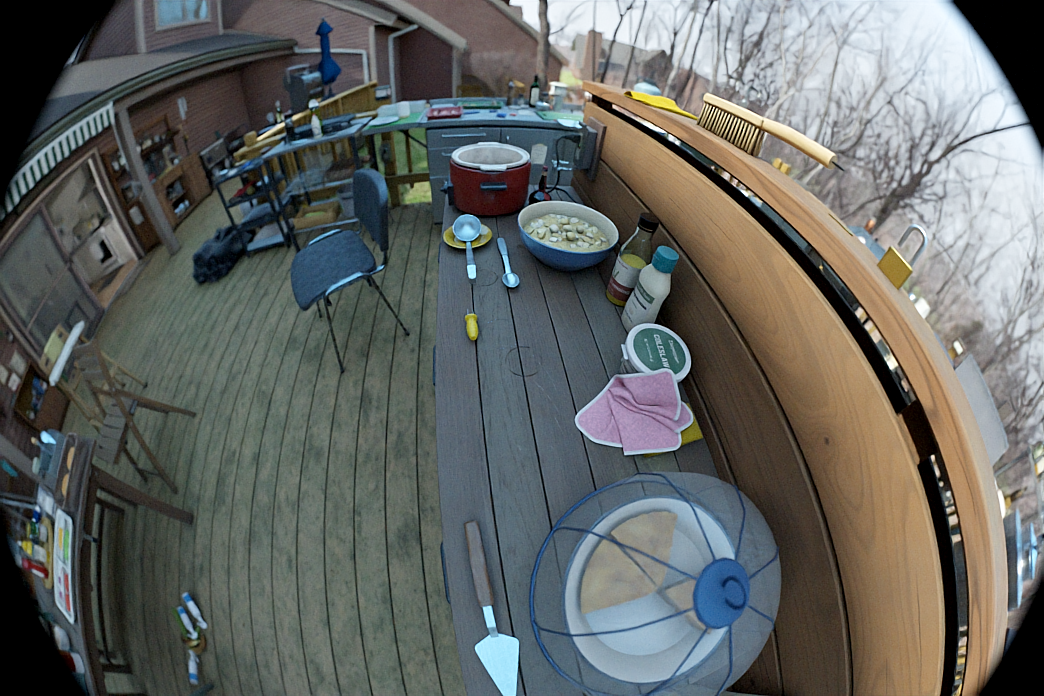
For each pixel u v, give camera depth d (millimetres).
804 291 279
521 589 343
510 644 294
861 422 208
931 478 132
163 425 1038
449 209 843
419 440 1311
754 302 366
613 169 714
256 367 1396
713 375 470
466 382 515
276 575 842
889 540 143
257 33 2180
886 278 182
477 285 654
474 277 602
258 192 1617
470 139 1604
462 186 742
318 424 1278
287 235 2036
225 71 2290
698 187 433
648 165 561
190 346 1392
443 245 731
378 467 1214
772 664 242
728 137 365
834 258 215
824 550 230
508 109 1746
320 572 907
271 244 1964
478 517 394
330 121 1477
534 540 383
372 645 781
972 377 515
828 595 201
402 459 1251
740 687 282
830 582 205
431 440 1319
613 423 484
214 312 1591
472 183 724
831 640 166
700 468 462
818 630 193
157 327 1429
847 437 225
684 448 481
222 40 1397
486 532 383
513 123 1555
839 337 236
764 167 305
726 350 434
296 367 1437
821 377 265
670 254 473
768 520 336
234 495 982
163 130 1574
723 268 418
